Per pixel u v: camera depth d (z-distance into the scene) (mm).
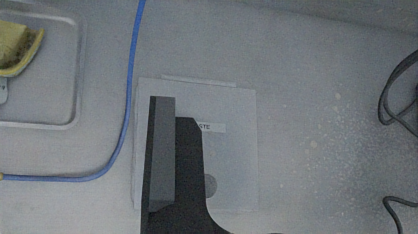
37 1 481
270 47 594
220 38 571
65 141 475
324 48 625
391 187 607
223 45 570
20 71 467
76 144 478
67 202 461
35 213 449
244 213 525
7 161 451
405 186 615
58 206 458
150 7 548
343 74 625
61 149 472
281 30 607
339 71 624
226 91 549
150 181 87
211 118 534
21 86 471
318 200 563
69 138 478
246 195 525
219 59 563
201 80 538
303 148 574
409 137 639
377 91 639
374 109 629
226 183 520
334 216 566
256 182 534
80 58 482
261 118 564
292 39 610
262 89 574
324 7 605
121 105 506
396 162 620
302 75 601
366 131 615
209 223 79
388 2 590
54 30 498
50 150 468
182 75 540
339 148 593
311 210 556
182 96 528
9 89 467
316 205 561
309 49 615
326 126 594
